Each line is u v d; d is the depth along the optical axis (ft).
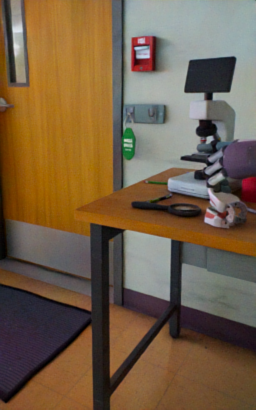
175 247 5.259
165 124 5.389
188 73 3.812
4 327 5.842
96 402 3.813
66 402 4.467
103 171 6.544
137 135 5.650
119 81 5.590
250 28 4.614
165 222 3.017
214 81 3.616
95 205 3.481
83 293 6.792
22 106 7.205
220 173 2.018
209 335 5.637
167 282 5.875
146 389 4.647
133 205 3.375
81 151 6.704
